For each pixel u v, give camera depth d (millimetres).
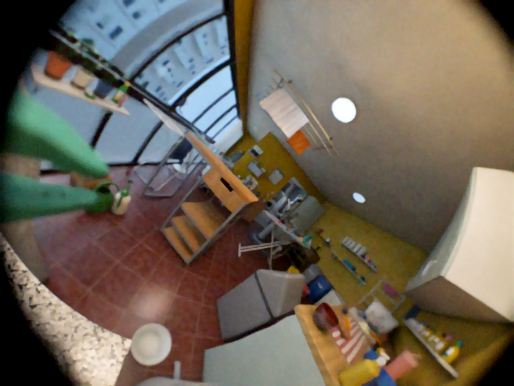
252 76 1439
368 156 1164
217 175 863
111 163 622
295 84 1104
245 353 266
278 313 478
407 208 1073
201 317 530
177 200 1381
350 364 146
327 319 281
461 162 297
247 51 955
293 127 1168
